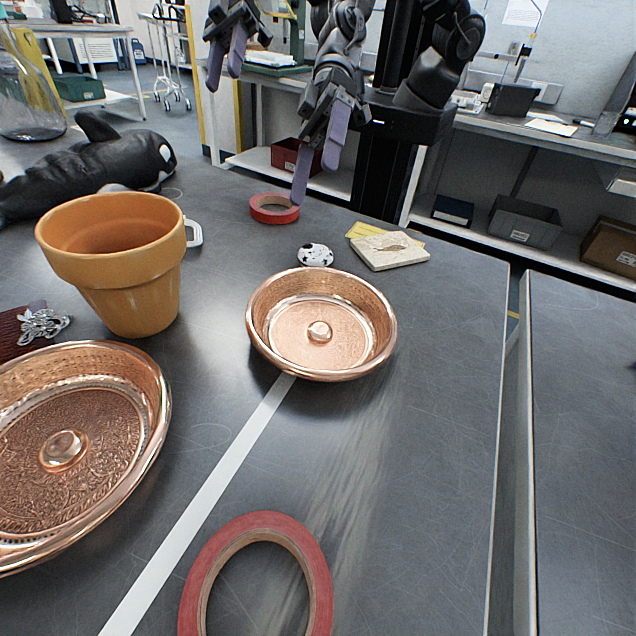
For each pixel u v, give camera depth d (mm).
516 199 2303
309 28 2486
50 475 283
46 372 334
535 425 369
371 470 314
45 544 217
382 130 983
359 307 476
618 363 455
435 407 373
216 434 325
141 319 379
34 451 296
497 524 436
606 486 325
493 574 398
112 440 310
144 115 4038
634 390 422
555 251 2154
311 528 274
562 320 514
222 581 244
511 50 2029
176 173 786
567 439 360
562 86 1983
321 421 347
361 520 282
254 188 767
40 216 581
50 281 465
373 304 456
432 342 450
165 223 411
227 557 252
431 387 394
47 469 285
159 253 332
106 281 317
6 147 801
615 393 415
